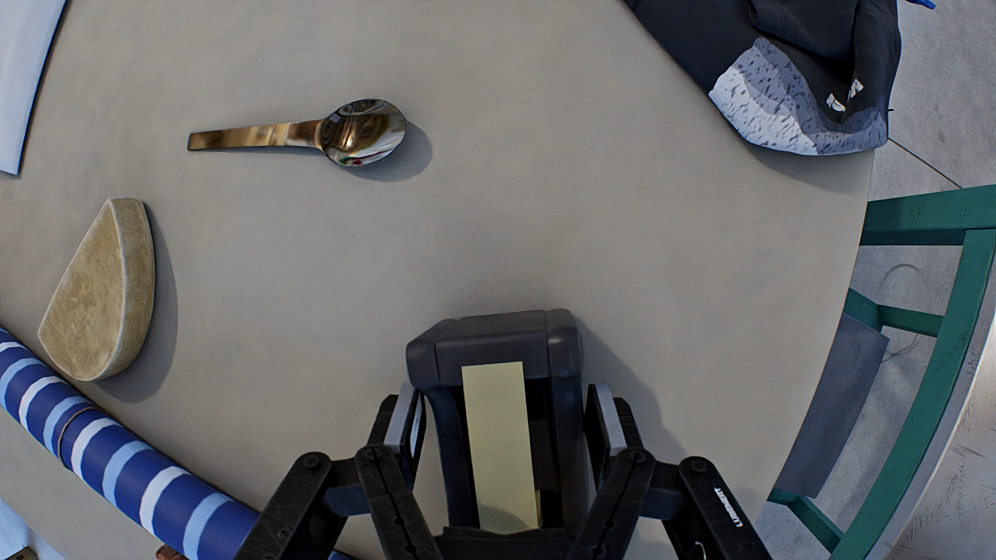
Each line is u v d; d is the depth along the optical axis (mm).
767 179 188
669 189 191
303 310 205
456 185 197
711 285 193
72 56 206
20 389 182
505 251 198
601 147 192
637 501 105
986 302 187
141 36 202
